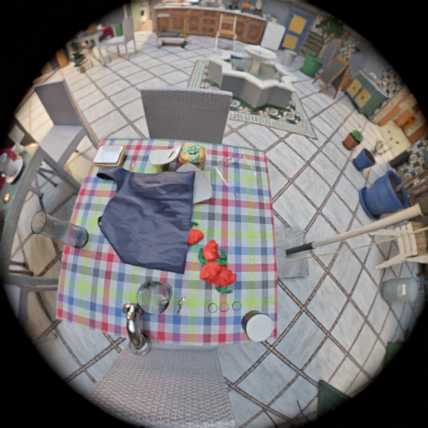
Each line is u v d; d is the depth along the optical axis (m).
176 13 2.523
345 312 1.217
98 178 0.557
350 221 1.602
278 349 1.049
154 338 0.404
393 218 0.444
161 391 0.342
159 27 2.864
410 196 1.818
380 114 2.587
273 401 0.854
